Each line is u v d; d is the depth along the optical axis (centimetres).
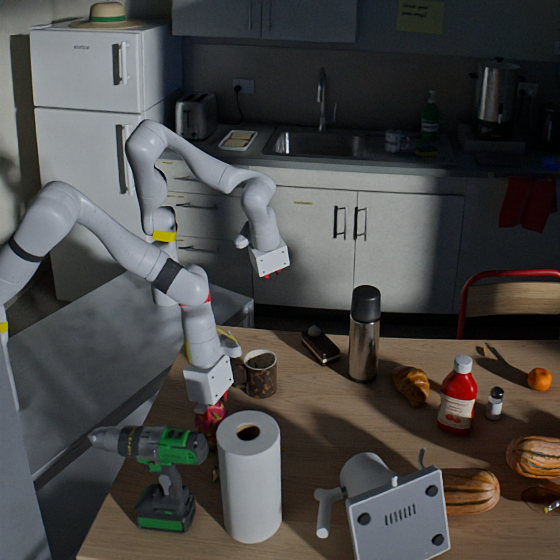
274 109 312.1
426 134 295.9
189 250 263.3
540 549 93.1
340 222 264.1
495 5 300.9
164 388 130.4
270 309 281.9
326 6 271.8
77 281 267.4
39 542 91.7
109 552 87.2
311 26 273.8
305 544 92.9
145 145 136.1
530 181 250.2
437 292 271.5
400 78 308.2
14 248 101.3
